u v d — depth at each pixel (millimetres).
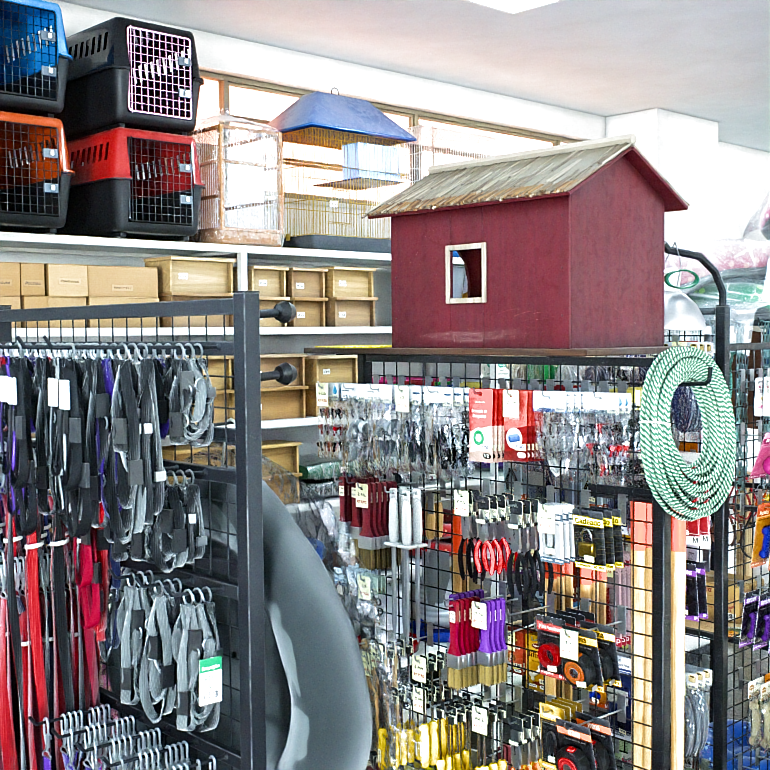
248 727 1702
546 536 2435
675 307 2900
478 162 2696
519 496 2654
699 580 3019
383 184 4384
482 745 2786
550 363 2562
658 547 2362
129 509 1703
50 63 3183
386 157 4308
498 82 5019
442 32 4171
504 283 2432
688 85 5114
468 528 2675
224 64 4196
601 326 2386
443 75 4872
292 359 4002
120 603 1824
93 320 3431
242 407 1679
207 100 6215
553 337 2339
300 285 4016
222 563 1773
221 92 4276
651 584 2572
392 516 2714
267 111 6503
